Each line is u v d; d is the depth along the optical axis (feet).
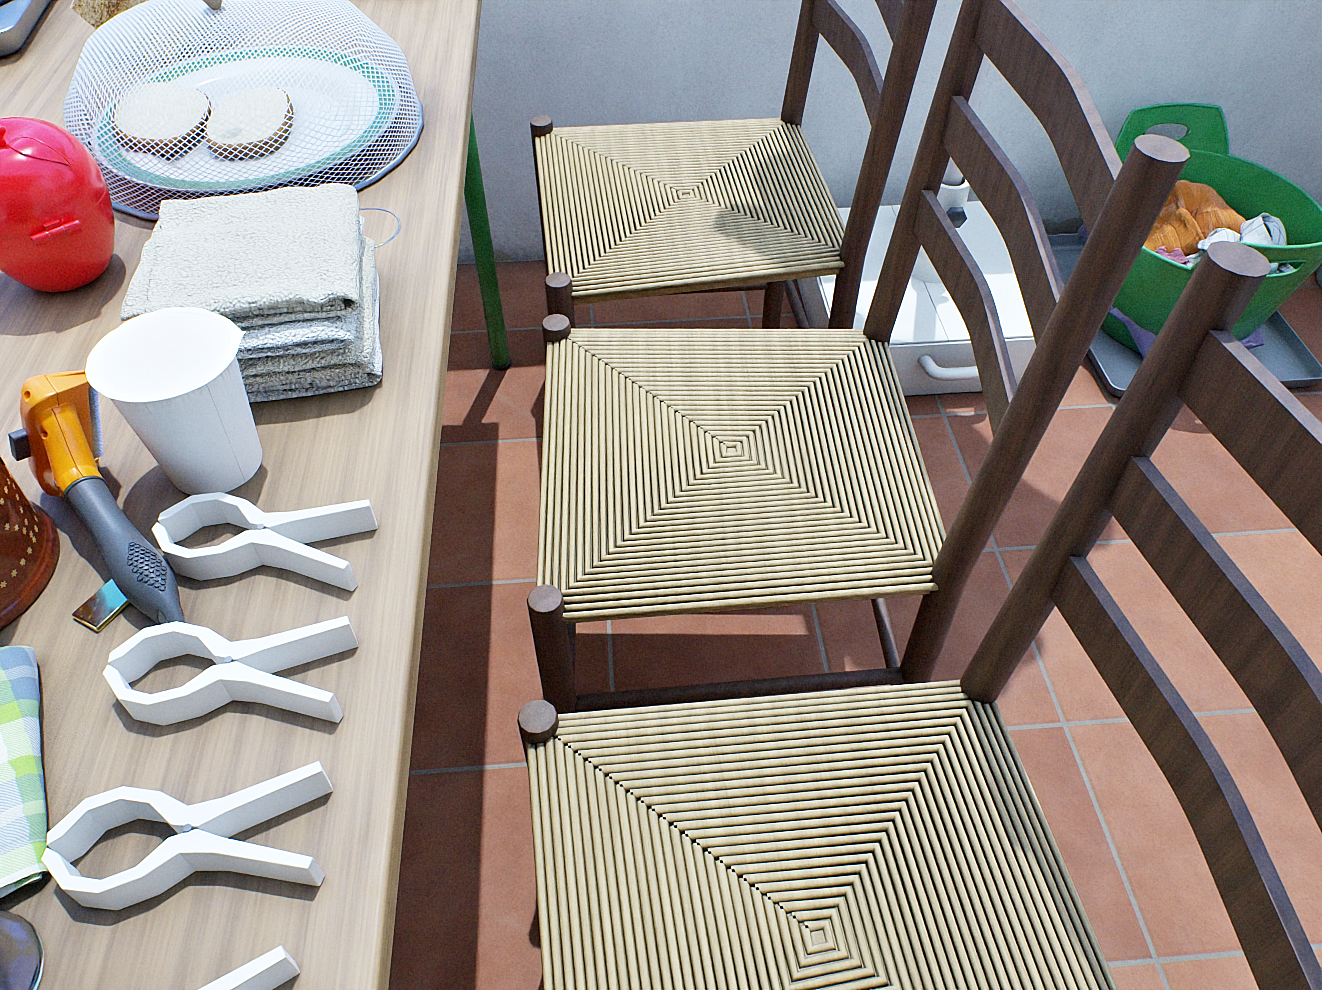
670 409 3.596
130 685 1.735
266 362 2.126
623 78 5.816
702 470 3.407
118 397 1.783
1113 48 5.911
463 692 4.494
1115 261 2.171
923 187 3.351
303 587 1.874
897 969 2.339
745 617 4.756
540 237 6.570
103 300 2.466
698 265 4.165
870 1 5.597
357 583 1.879
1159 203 2.069
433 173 2.851
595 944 2.359
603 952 2.356
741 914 2.413
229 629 1.812
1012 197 2.787
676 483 3.355
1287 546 5.022
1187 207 5.842
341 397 2.224
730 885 2.464
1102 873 3.932
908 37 3.496
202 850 1.465
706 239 4.294
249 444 2.019
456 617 4.767
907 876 2.468
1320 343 6.071
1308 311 6.279
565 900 2.431
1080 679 4.518
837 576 3.083
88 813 1.514
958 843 2.518
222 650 1.697
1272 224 5.621
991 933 2.399
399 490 2.036
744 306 6.351
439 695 4.484
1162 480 2.023
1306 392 5.780
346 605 1.846
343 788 1.606
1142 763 4.242
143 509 2.007
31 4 3.446
